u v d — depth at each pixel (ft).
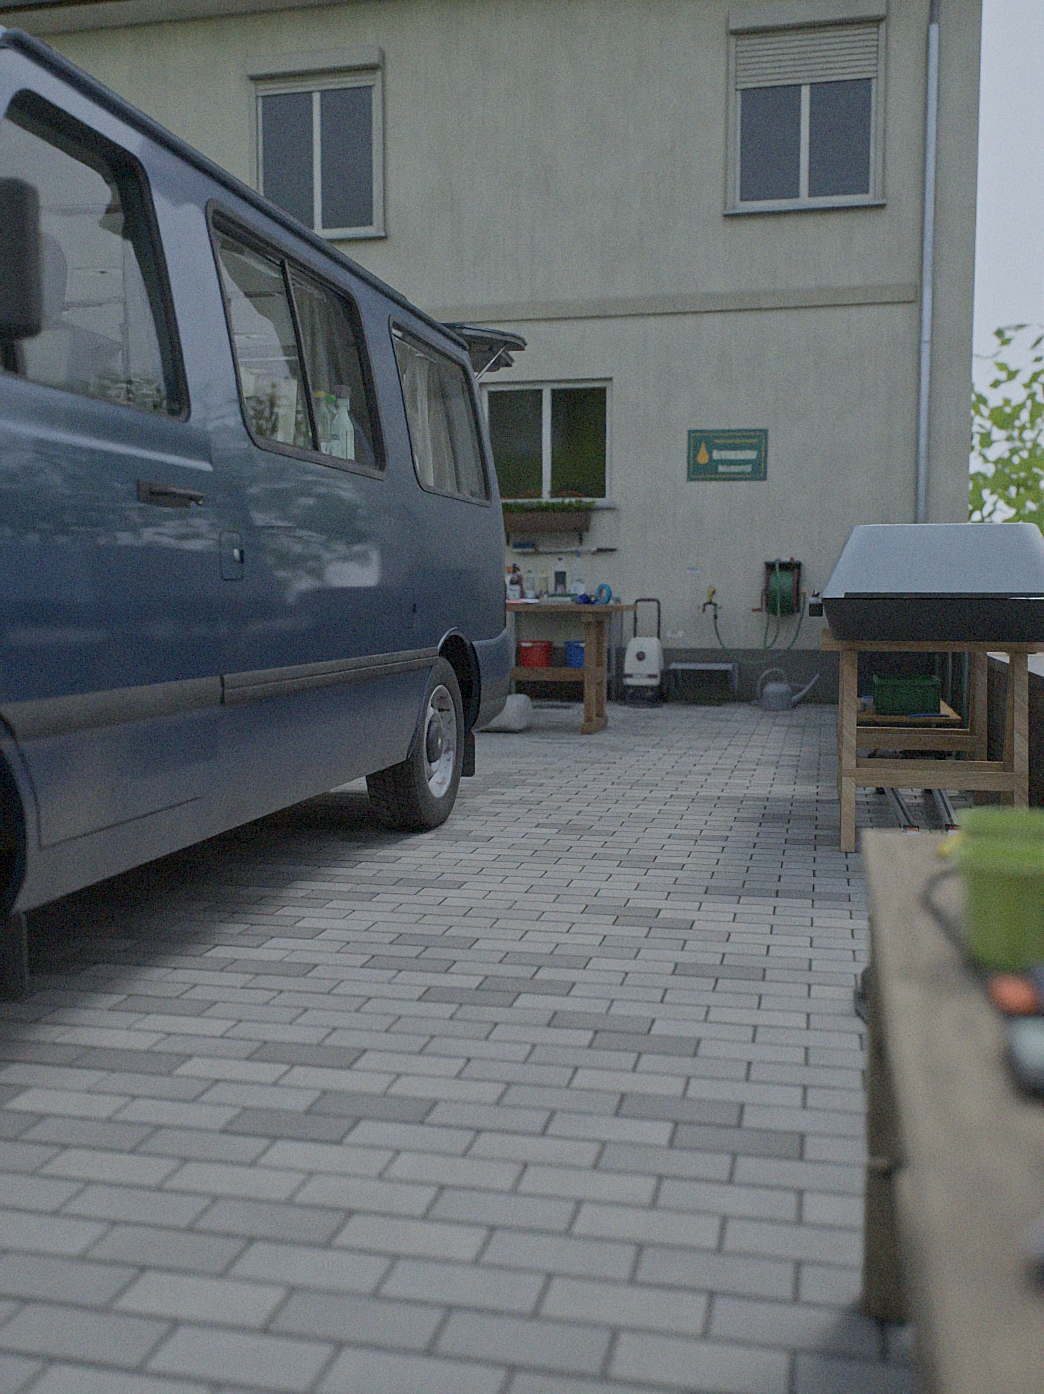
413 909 11.375
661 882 12.462
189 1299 5.086
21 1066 7.600
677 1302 5.070
